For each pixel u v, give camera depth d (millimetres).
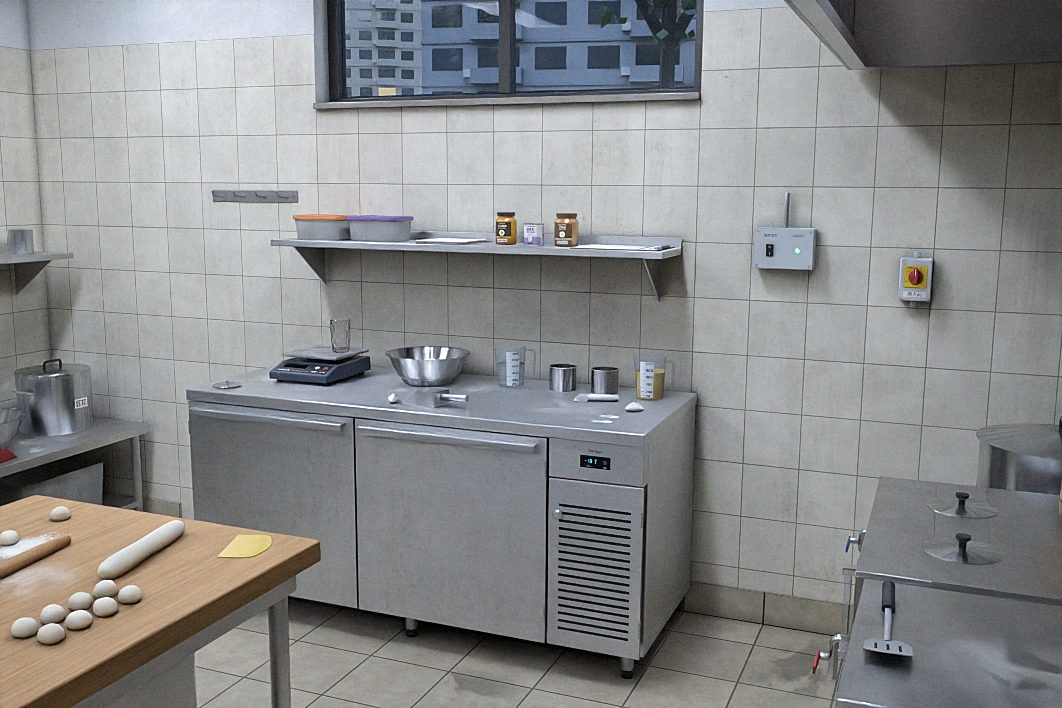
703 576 3879
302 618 3831
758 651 3584
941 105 3335
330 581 3675
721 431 3771
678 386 3808
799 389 3641
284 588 2236
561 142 3843
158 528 2238
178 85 4466
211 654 3534
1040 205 3269
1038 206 3271
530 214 3932
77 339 4902
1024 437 2958
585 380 3945
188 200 4535
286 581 2241
